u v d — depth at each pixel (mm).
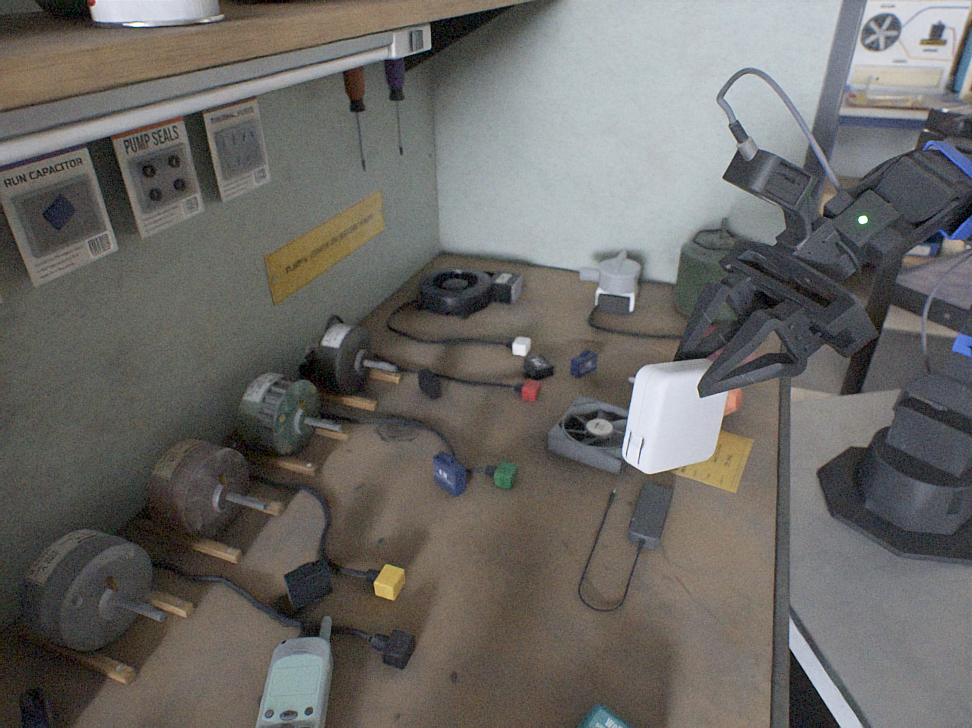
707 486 732
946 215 467
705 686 533
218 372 795
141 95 350
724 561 642
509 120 1153
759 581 621
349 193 989
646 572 632
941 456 804
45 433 599
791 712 1050
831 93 958
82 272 605
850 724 662
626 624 584
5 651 571
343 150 955
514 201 1224
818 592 758
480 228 1277
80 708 527
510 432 820
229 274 783
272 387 753
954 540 809
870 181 488
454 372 939
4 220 532
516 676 543
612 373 930
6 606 593
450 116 1188
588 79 1072
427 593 615
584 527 683
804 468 938
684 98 1035
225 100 409
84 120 327
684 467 758
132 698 533
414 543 668
